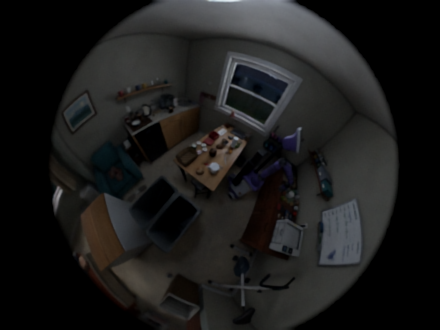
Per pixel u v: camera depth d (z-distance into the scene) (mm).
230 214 1515
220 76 1237
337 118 637
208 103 1787
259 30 293
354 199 279
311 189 967
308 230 646
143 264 587
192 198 1512
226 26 337
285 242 596
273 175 1678
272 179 1621
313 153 1098
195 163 1103
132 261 524
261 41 507
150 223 509
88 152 476
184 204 1029
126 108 867
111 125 757
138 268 498
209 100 1720
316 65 363
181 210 1043
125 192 1014
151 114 1262
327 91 533
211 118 2049
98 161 623
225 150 1380
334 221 401
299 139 578
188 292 423
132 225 674
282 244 567
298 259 485
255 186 1191
